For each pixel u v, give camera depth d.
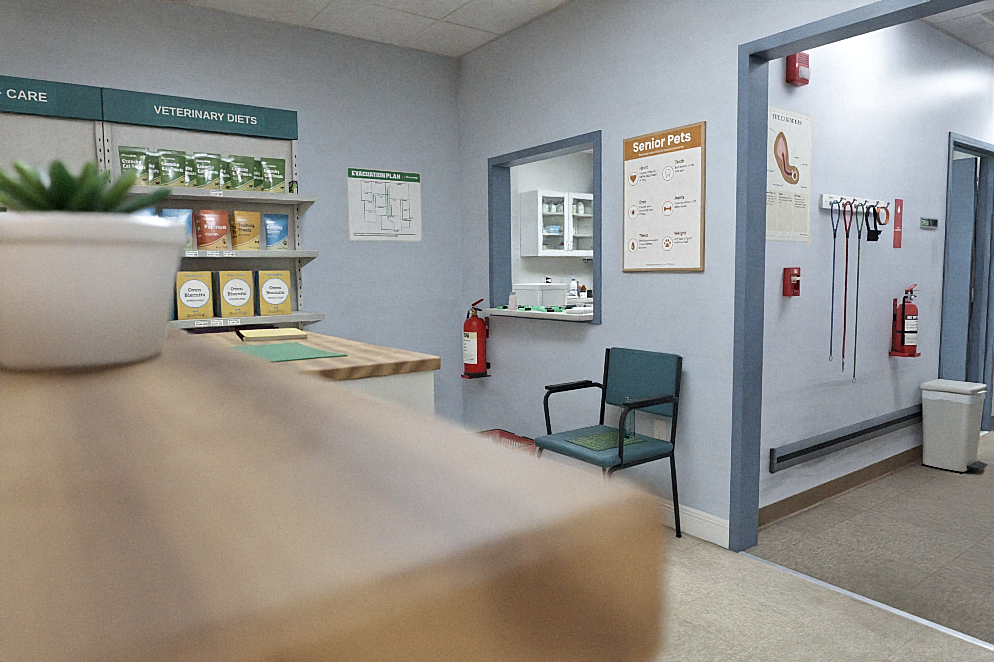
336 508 0.110
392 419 0.176
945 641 2.117
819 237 3.231
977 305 4.800
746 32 2.650
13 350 0.271
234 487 0.121
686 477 3.048
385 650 0.084
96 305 0.274
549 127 3.672
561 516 0.106
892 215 3.677
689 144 2.896
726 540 2.872
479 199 4.275
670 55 2.966
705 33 2.808
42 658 0.067
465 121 4.350
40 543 0.096
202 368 0.278
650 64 3.062
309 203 3.618
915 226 3.862
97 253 0.269
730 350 2.813
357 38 3.958
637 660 0.113
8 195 0.286
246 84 3.609
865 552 2.806
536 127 3.763
